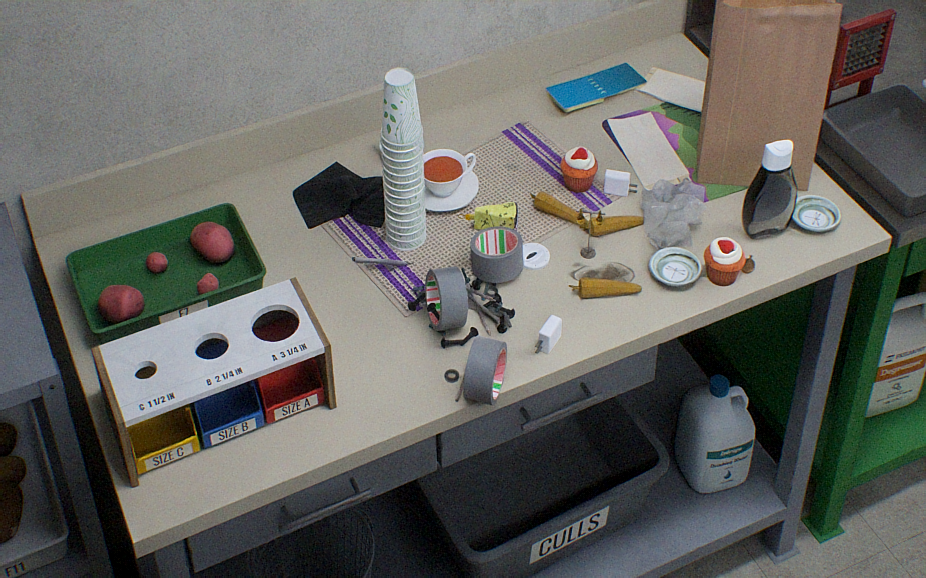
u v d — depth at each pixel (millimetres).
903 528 3201
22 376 2207
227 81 2591
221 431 2184
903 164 2691
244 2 2512
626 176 2611
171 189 2649
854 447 3014
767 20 2423
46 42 2380
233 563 2942
